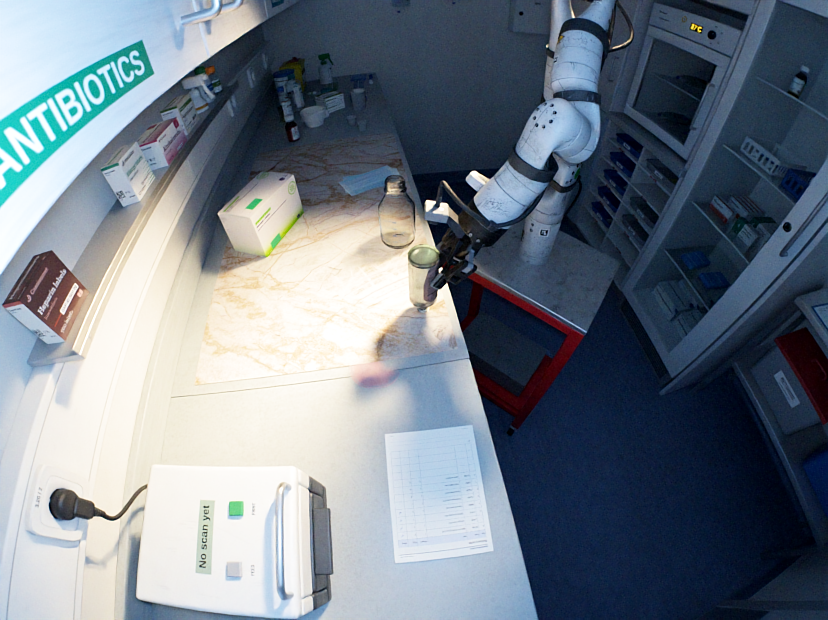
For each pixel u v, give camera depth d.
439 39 1.733
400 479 0.514
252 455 0.537
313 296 0.748
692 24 0.882
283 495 0.334
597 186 1.887
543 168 0.432
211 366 0.643
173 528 0.323
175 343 0.651
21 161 0.083
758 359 1.177
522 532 1.174
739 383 1.458
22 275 0.270
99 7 0.110
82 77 0.110
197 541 0.317
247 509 0.346
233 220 0.755
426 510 0.483
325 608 0.393
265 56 1.372
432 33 1.699
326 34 1.611
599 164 1.757
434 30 1.685
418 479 0.513
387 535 0.463
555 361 0.925
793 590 0.636
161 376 0.580
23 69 0.075
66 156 0.108
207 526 0.329
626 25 1.167
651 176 1.373
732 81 0.792
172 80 0.199
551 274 0.892
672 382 1.398
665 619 0.877
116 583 0.329
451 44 1.766
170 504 0.341
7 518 0.189
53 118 0.097
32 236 0.315
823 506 0.729
